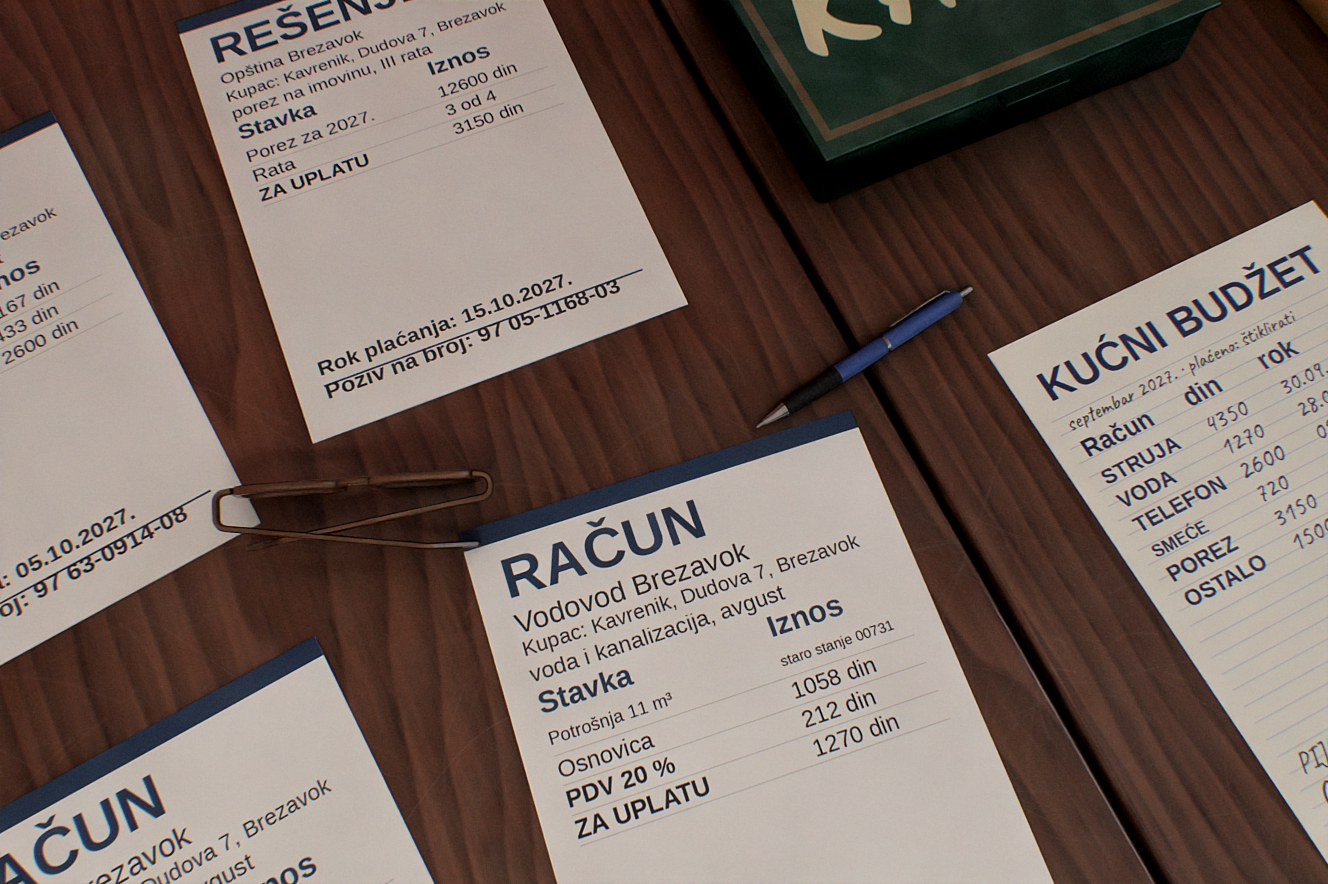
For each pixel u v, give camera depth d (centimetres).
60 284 69.2
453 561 62.6
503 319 67.8
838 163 66.9
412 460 64.8
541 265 69.1
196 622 61.7
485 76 74.1
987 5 69.3
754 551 62.5
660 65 74.3
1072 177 70.7
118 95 74.2
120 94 74.3
